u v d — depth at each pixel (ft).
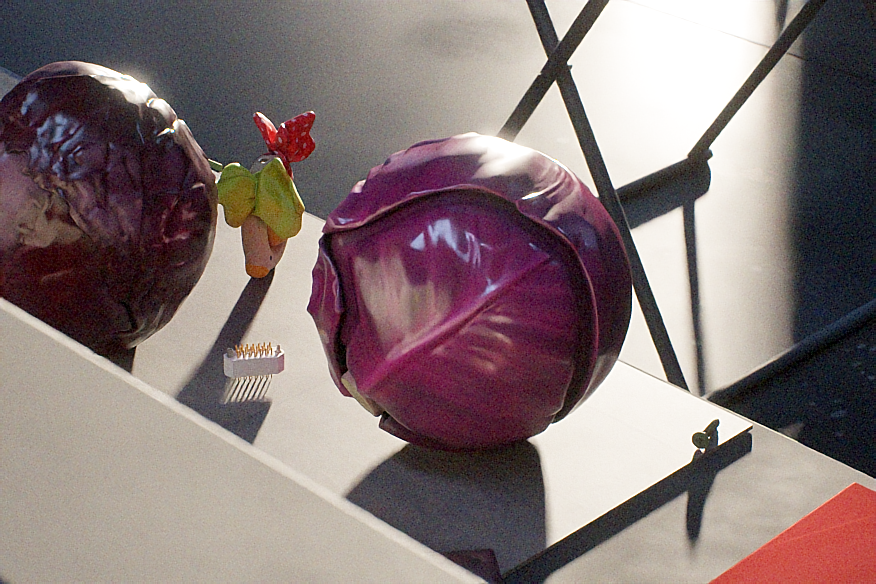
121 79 3.723
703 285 10.556
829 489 3.559
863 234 11.152
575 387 3.476
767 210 11.391
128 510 1.282
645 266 10.730
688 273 10.672
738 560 3.361
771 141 12.261
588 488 3.519
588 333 3.417
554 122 12.424
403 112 12.495
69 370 1.435
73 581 1.214
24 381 1.419
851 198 11.566
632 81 13.061
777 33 13.926
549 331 3.340
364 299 3.371
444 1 14.304
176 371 3.834
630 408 3.762
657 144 12.170
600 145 12.132
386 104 12.600
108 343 3.771
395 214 3.399
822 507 3.425
